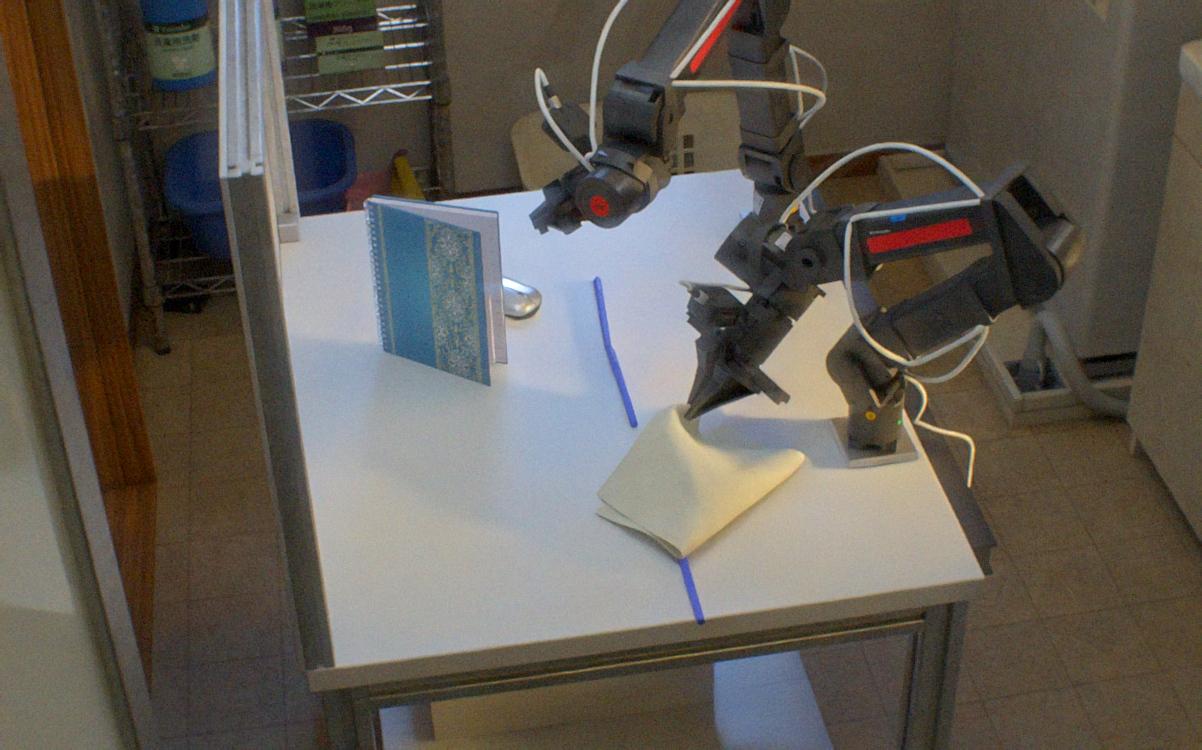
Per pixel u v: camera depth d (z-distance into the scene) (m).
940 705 2.053
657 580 1.945
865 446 2.087
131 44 3.587
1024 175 1.856
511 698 2.471
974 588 1.941
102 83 3.588
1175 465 3.074
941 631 1.999
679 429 2.045
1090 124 3.196
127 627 0.851
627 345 2.278
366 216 2.174
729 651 1.946
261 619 3.029
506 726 2.500
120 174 3.729
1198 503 2.998
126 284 3.641
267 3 2.317
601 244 2.460
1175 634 2.943
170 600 3.069
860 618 1.951
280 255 2.461
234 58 1.692
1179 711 2.810
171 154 3.651
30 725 0.730
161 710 2.870
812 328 2.297
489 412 2.179
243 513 3.242
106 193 3.486
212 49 3.392
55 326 0.751
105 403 3.192
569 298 2.362
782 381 2.213
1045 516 3.182
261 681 2.917
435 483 2.079
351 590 1.943
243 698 2.888
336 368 2.256
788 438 2.127
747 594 1.924
